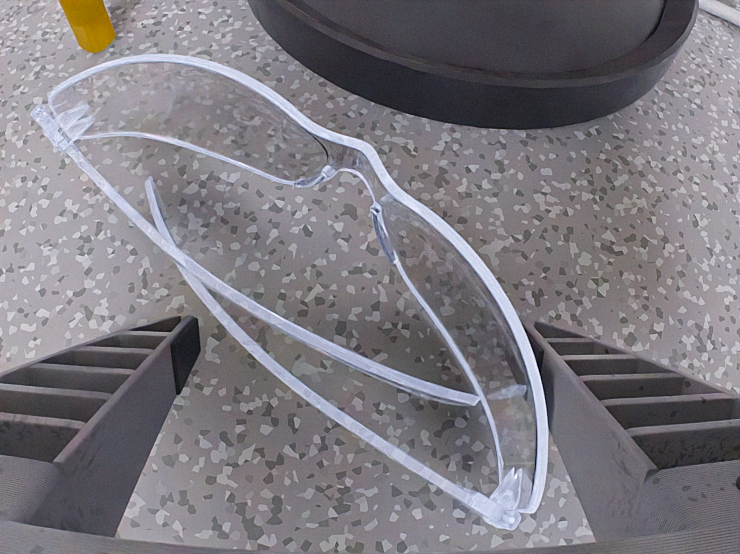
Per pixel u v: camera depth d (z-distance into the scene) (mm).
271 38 187
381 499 131
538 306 154
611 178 174
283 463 133
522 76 162
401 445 137
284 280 152
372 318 150
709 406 90
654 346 152
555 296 156
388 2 176
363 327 148
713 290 161
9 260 148
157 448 132
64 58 179
